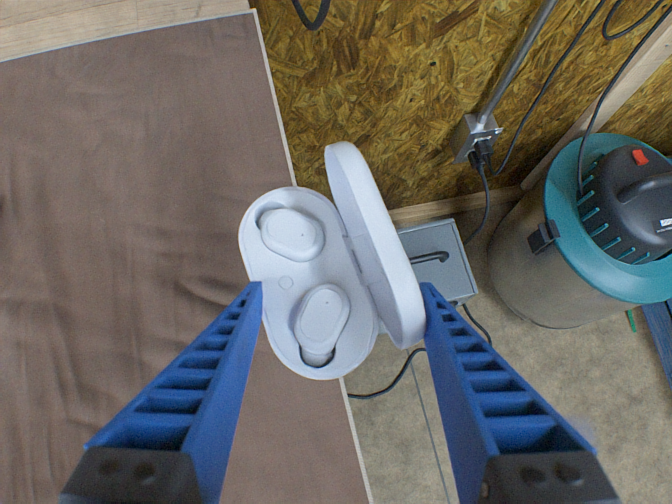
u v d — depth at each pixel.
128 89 0.333
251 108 0.334
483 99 0.851
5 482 0.245
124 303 0.284
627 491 1.096
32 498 0.243
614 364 1.202
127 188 0.308
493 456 0.088
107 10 0.358
